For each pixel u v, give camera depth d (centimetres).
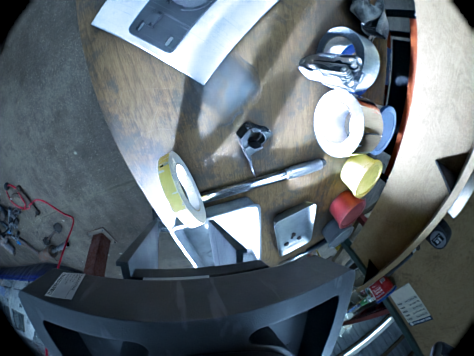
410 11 17.4
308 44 23.1
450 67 11.3
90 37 12.2
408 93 37.0
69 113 65.9
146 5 12.0
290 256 70.4
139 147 25.0
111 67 16.5
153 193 30.7
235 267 5.8
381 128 23.4
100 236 117.2
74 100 63.7
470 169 10.5
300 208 45.1
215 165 31.8
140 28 14.3
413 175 32.2
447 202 16.5
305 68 22.2
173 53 18.1
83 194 97.7
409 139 31.0
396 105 45.6
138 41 15.3
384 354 158.8
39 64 36.7
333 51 22.9
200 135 27.6
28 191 69.9
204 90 23.5
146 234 7.7
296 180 41.6
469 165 10.6
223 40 19.0
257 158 34.0
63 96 58.3
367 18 16.3
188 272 5.2
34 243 93.0
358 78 16.4
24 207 70.1
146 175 28.1
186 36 17.2
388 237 44.9
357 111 22.0
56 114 61.1
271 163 35.9
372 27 18.0
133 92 20.0
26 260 95.1
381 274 37.5
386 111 27.8
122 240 136.4
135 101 20.8
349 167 43.1
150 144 25.4
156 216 123.6
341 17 20.4
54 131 65.4
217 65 21.0
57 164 76.7
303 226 55.0
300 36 22.0
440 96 17.4
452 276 15.9
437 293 19.7
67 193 90.8
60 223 99.6
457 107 13.8
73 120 69.5
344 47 21.8
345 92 23.3
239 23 18.0
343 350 224.1
